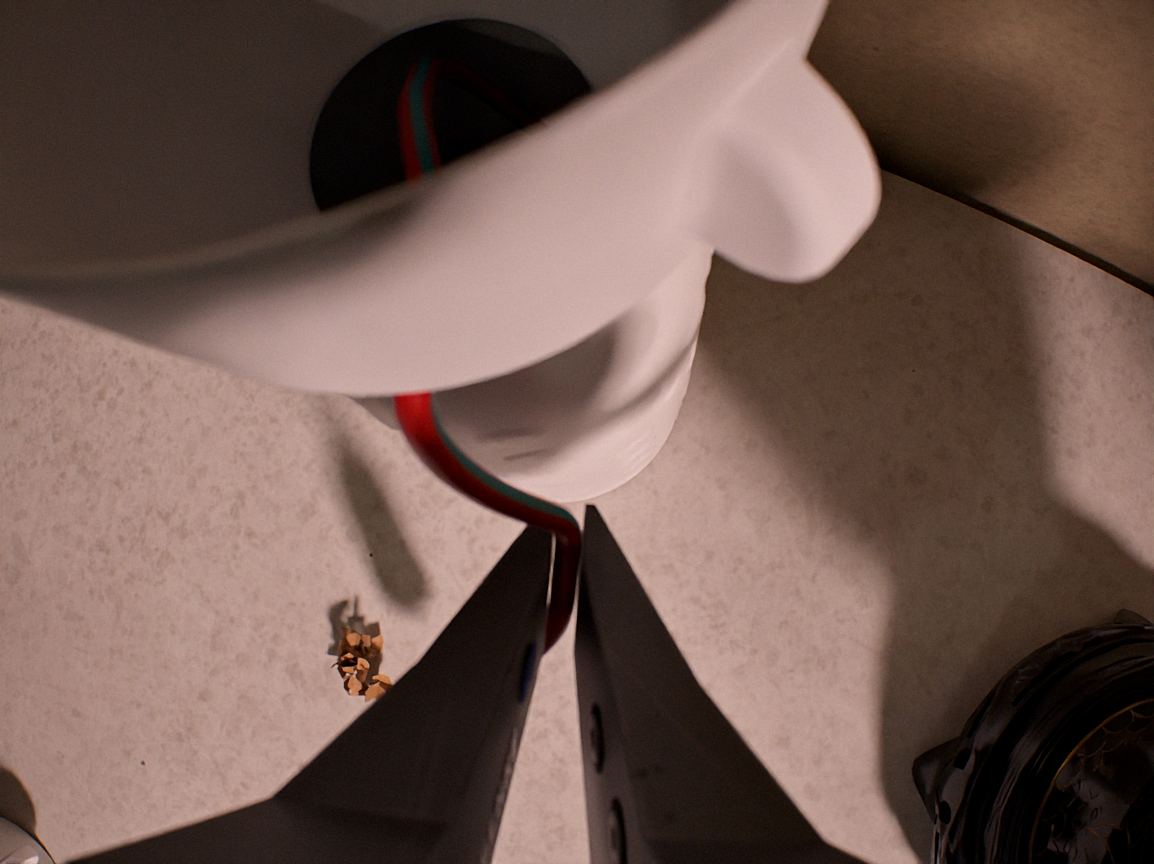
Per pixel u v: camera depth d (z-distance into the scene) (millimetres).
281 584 232
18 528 243
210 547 235
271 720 226
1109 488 215
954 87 194
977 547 216
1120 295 223
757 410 228
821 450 224
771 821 65
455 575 228
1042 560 214
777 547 222
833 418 225
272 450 238
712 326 232
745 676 217
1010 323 225
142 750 228
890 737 211
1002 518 217
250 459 238
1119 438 216
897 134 229
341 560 231
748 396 228
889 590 217
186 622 233
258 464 238
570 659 222
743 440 227
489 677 80
